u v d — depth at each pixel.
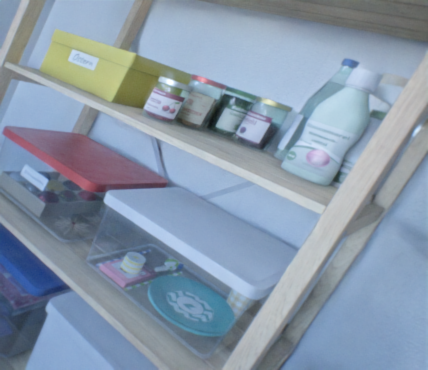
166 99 0.833
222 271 0.671
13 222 0.954
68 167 0.924
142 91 0.966
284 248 0.871
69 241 0.954
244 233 0.880
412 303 0.807
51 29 1.607
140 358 0.818
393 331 0.819
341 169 0.756
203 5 1.196
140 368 0.791
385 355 0.822
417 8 0.662
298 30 1.017
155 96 0.844
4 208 1.010
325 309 0.897
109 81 0.922
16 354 1.024
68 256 0.886
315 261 0.538
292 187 0.603
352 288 0.872
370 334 0.842
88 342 0.813
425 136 0.780
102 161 1.075
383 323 0.831
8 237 1.105
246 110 0.957
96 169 0.985
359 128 0.696
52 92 1.551
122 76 0.901
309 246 0.545
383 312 0.834
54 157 0.964
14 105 1.684
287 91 1.013
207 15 1.183
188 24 1.219
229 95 0.960
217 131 0.964
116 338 0.852
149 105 0.851
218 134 0.964
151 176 1.090
